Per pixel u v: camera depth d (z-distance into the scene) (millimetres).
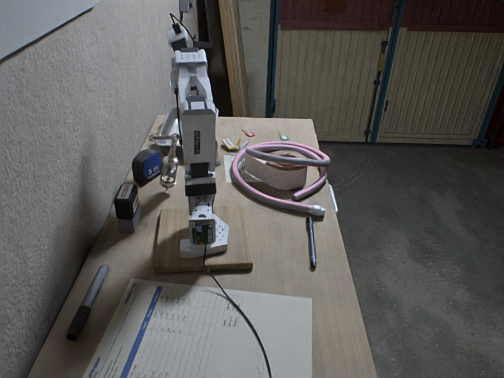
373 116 2911
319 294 679
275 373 561
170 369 563
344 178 2638
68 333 592
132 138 1047
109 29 860
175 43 790
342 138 3011
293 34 2650
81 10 694
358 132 3003
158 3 1283
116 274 708
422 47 2665
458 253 2071
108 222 825
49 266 631
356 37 2648
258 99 2868
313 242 770
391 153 2923
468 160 2857
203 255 729
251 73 2771
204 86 684
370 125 2949
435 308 1780
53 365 566
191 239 705
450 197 2480
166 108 1447
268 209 870
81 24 721
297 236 799
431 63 2725
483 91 2816
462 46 2655
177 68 716
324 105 2895
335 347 596
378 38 2650
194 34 2059
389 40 2631
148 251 757
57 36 635
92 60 774
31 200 573
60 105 651
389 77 2759
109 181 887
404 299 1819
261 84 2810
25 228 560
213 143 683
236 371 562
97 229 825
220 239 745
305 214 857
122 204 760
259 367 568
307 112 2931
